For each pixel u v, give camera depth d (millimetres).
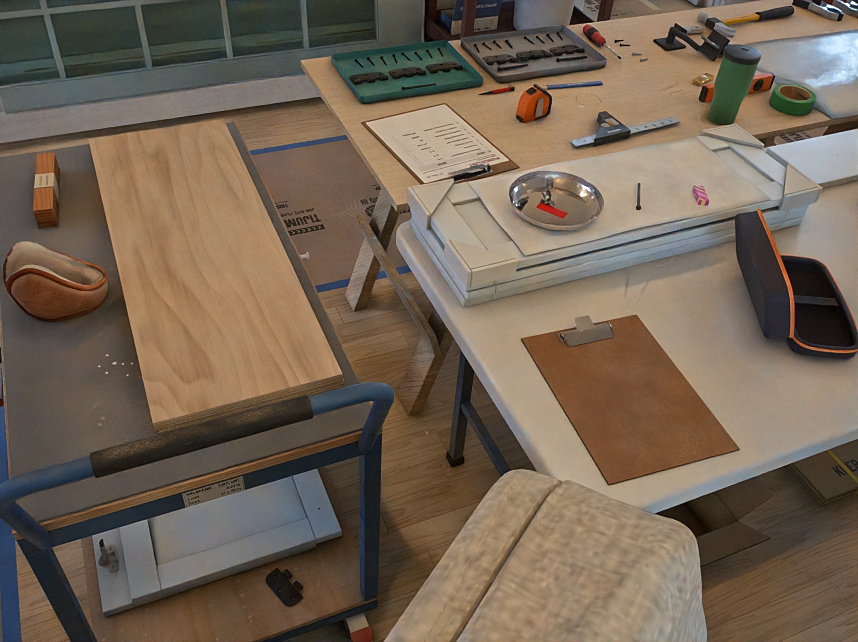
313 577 1664
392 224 2380
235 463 1198
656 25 2394
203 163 1715
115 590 1600
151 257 1478
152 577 1604
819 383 1362
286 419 993
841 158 1879
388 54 2144
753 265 1385
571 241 1472
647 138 1900
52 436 1216
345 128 1862
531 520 842
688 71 2177
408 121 1890
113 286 1471
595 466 1209
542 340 1398
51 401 1266
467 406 1950
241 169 1706
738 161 1731
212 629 1572
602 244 1489
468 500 2057
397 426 2222
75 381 1299
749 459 1234
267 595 1630
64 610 1257
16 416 1240
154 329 1341
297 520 1725
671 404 1305
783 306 1329
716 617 1859
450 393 2322
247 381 1268
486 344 1388
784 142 3495
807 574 1954
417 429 2218
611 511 832
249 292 1422
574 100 2020
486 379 1345
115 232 1526
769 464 1246
